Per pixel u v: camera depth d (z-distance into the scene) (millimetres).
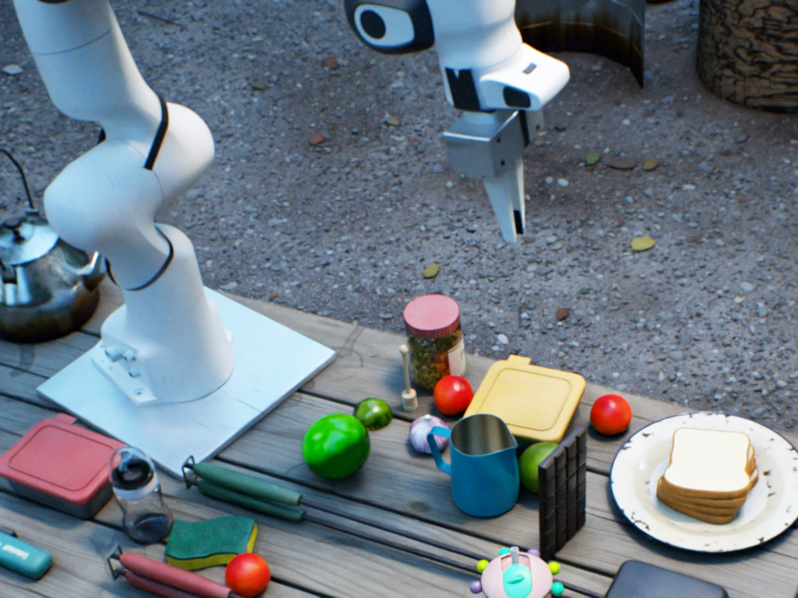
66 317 2178
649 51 4063
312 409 2042
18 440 2048
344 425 1870
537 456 1842
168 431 2014
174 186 1849
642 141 3753
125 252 1851
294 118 3975
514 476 1843
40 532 1920
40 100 4151
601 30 3998
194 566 1844
